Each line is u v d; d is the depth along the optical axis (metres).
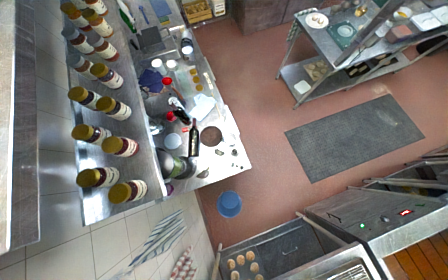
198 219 1.434
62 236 0.402
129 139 0.518
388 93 2.109
